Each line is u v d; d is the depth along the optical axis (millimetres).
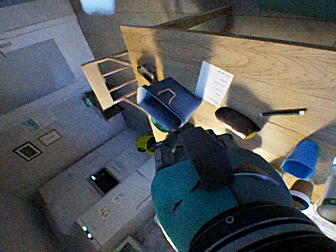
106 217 2376
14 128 2339
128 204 2489
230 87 498
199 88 585
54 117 2683
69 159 3254
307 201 463
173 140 162
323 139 409
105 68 2713
